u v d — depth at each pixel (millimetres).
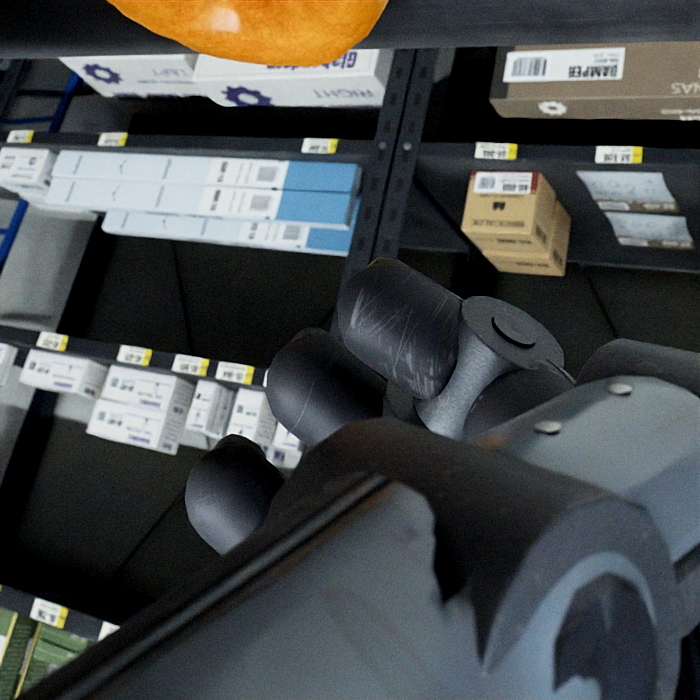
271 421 1418
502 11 323
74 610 1320
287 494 71
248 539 64
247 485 138
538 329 131
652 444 75
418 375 125
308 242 1656
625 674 60
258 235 1709
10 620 1398
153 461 1900
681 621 69
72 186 1785
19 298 2280
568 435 75
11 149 1904
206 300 2041
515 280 1763
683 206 1380
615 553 62
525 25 327
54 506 1947
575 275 1719
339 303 133
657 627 64
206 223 1772
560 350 128
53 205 1802
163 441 1462
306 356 140
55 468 1992
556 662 56
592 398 81
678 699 78
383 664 52
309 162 1576
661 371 89
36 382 1592
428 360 124
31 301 2258
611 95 1392
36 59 2719
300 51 303
